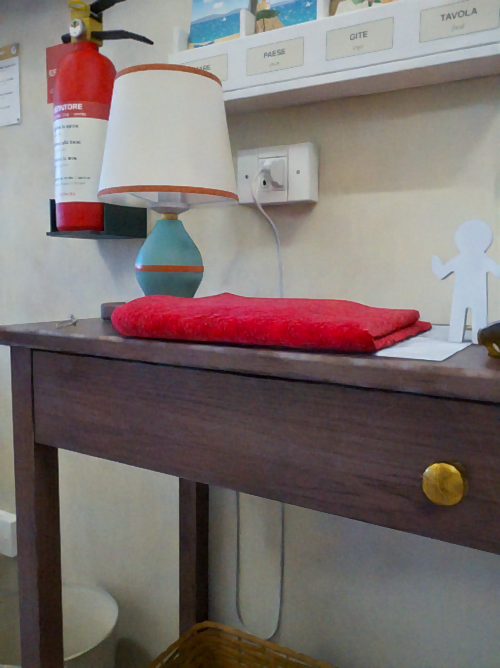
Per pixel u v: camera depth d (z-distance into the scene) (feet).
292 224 2.787
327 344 1.484
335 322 1.485
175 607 3.405
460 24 2.112
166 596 3.435
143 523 3.479
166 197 2.427
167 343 1.726
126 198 2.652
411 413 1.396
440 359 1.400
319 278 2.739
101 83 2.947
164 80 2.200
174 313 1.703
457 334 1.739
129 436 1.888
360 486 1.482
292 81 2.476
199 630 3.173
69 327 2.107
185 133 2.209
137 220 3.172
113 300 3.442
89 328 2.079
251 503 3.058
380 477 1.452
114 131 2.275
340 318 1.564
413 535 2.613
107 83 2.968
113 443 1.929
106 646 3.103
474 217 2.359
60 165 2.995
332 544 2.830
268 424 1.608
